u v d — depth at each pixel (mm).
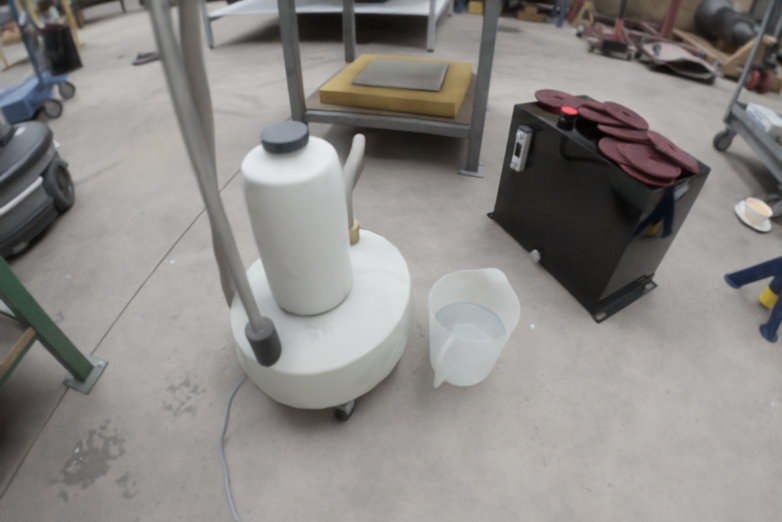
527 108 848
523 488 615
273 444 662
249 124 1529
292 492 605
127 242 1024
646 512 571
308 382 587
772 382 733
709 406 704
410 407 722
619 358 795
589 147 731
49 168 1024
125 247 1009
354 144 679
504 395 740
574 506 589
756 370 758
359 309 624
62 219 1104
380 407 721
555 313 881
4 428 616
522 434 684
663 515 563
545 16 3464
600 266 803
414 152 1362
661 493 591
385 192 1190
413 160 1324
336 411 676
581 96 933
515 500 601
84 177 1283
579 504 590
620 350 809
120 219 1098
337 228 532
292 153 463
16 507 515
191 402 707
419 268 972
